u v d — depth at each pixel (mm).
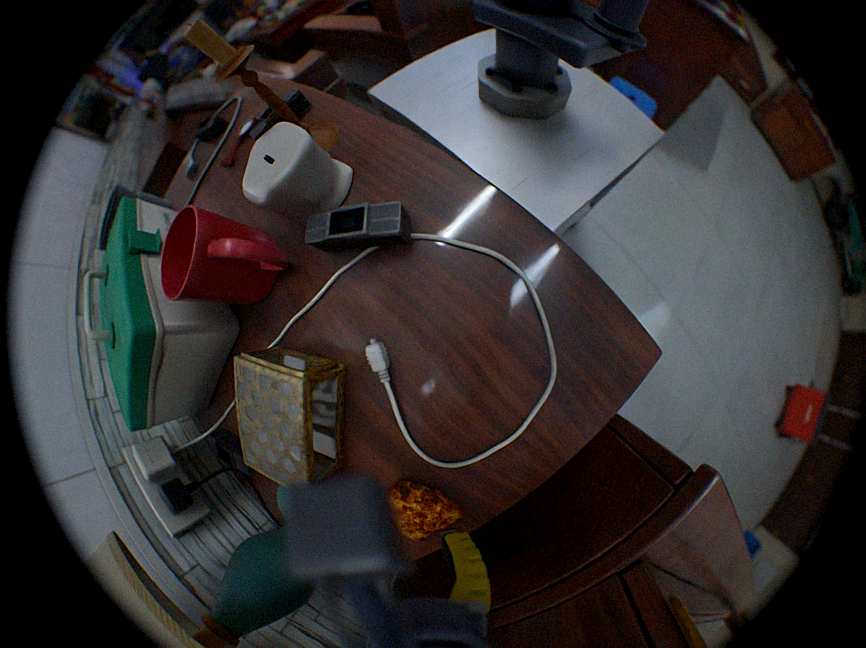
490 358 185
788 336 576
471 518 188
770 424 594
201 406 217
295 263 210
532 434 180
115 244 113
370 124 199
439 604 60
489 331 185
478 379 187
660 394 786
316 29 482
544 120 308
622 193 805
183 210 123
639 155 284
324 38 542
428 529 173
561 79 258
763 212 610
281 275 212
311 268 207
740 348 693
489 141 322
